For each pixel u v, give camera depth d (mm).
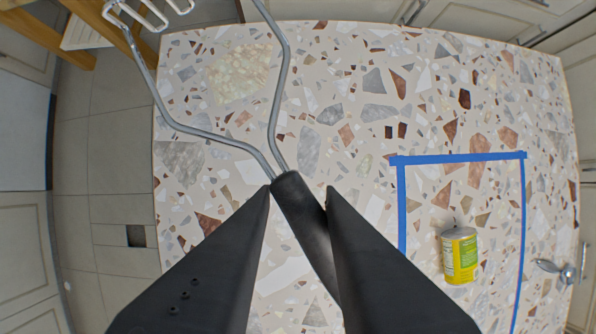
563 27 613
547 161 510
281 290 474
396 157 496
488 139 506
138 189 1181
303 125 494
